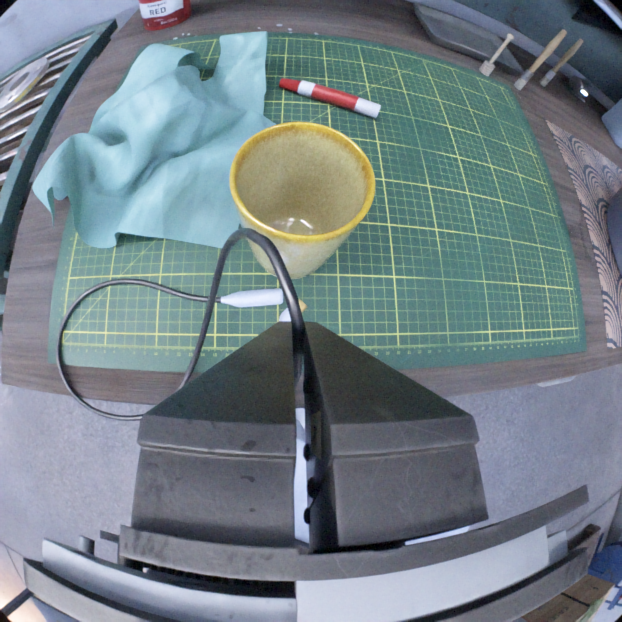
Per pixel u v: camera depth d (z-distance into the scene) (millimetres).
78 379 233
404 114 324
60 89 269
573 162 375
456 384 278
